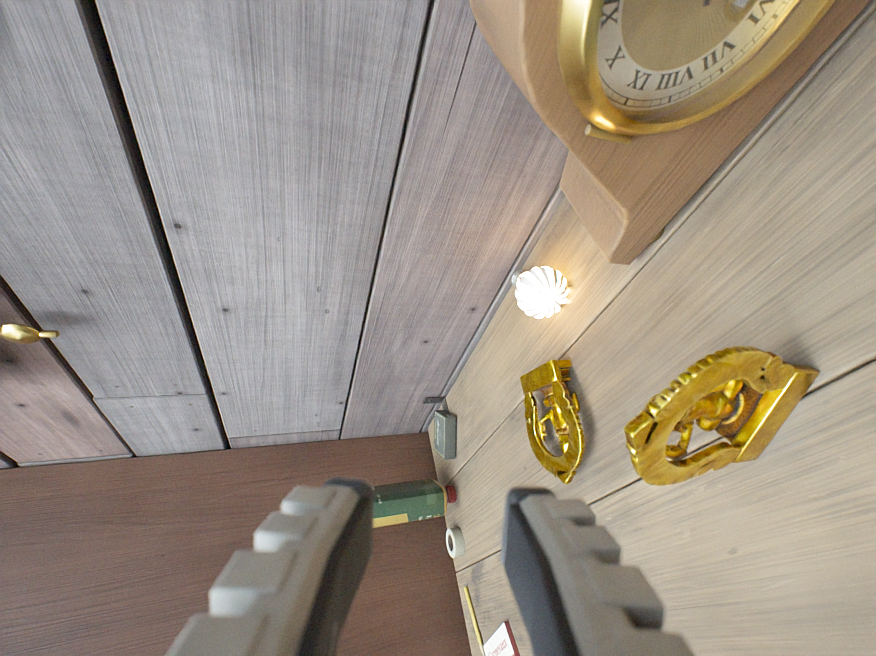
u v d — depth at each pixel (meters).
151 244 0.393
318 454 0.830
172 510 0.693
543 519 0.088
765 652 0.249
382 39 0.299
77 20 0.255
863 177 0.210
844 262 0.217
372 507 0.099
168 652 0.581
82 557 0.620
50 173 0.323
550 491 0.100
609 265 0.382
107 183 0.339
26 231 0.356
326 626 0.064
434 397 0.795
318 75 0.309
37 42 0.259
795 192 0.239
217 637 0.055
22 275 0.390
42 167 0.318
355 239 0.443
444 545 0.786
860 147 0.212
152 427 0.664
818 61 0.230
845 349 0.216
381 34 0.296
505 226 0.474
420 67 0.323
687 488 0.301
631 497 0.351
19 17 0.248
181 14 0.264
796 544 0.235
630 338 0.356
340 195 0.395
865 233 0.209
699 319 0.295
